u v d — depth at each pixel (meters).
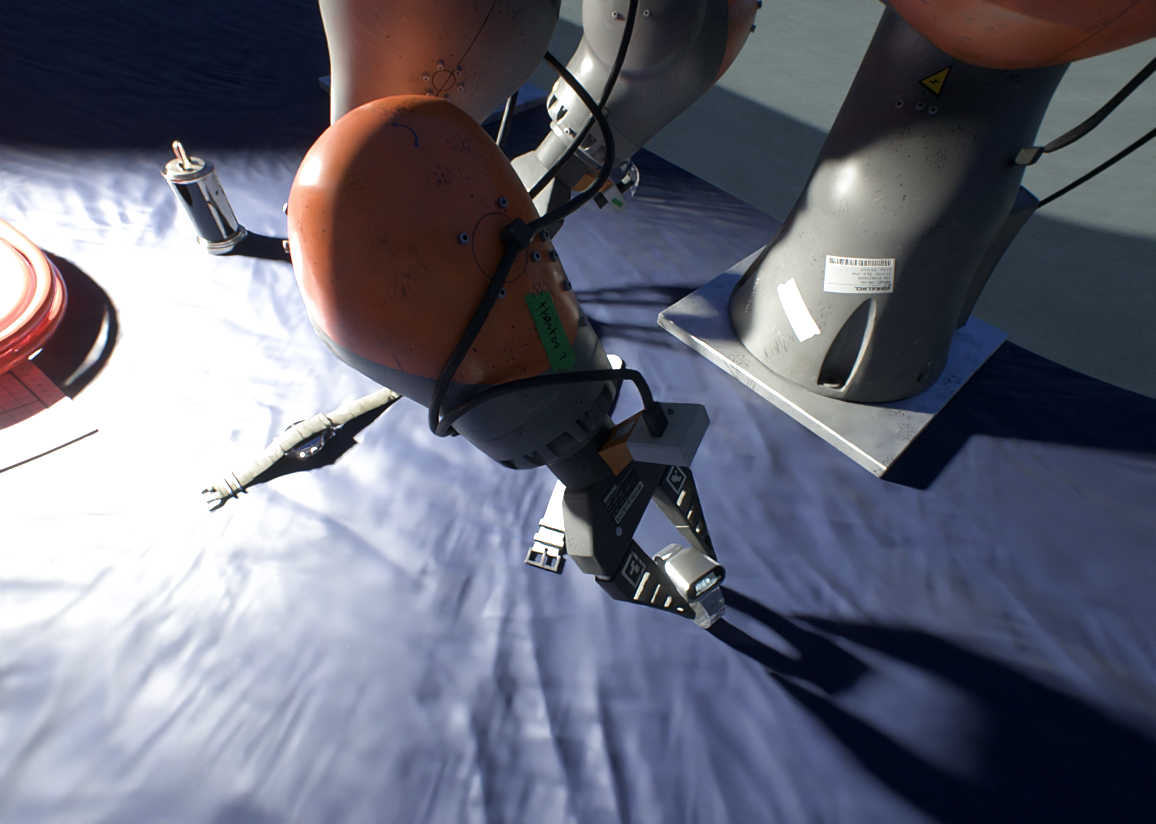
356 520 0.522
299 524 0.517
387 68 0.333
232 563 0.492
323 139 0.264
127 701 0.428
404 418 0.595
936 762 0.424
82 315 0.668
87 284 0.700
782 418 0.616
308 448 0.553
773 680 0.451
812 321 0.587
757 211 0.862
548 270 0.310
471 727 0.423
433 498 0.539
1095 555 0.533
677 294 0.736
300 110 1.000
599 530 0.375
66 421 0.574
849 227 0.527
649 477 0.414
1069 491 0.574
